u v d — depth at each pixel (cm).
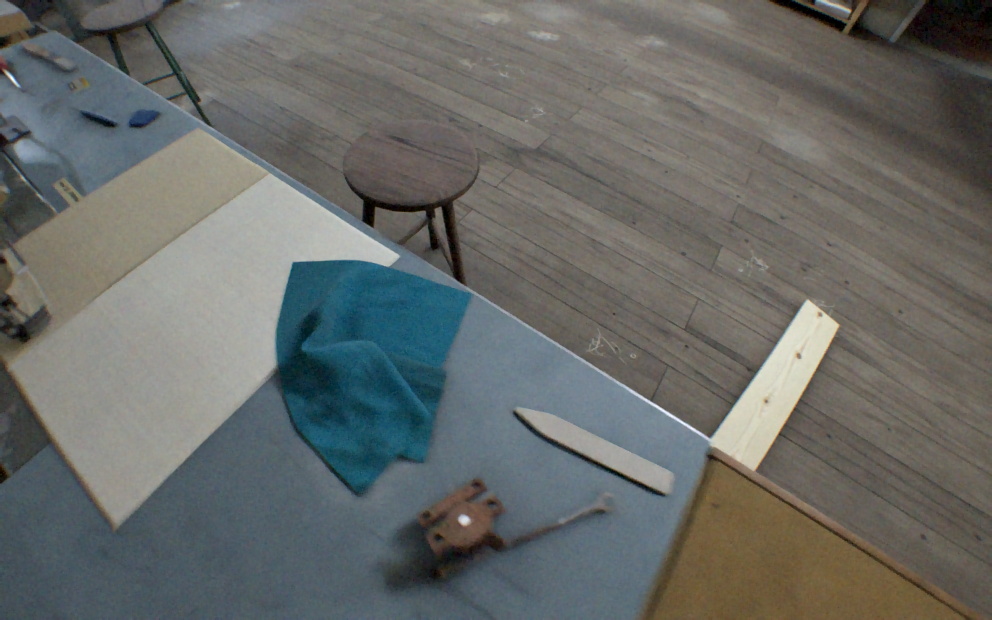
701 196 182.0
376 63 229.3
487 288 146.8
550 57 245.0
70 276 43.9
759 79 256.3
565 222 166.8
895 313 152.1
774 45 295.7
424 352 41.5
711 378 132.0
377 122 197.1
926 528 105.7
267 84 213.3
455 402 39.1
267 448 35.5
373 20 262.4
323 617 28.8
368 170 96.3
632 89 230.5
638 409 39.6
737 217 176.1
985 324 152.2
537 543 32.7
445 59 235.5
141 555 29.7
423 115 202.1
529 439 37.5
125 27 141.0
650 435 38.2
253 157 56.8
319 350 38.0
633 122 211.0
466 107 208.1
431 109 205.4
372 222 109.8
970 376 136.9
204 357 39.7
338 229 50.0
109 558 29.3
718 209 178.0
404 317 43.7
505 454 36.7
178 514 31.8
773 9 349.7
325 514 32.9
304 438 36.3
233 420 36.6
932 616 29.6
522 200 172.3
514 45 251.0
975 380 136.0
